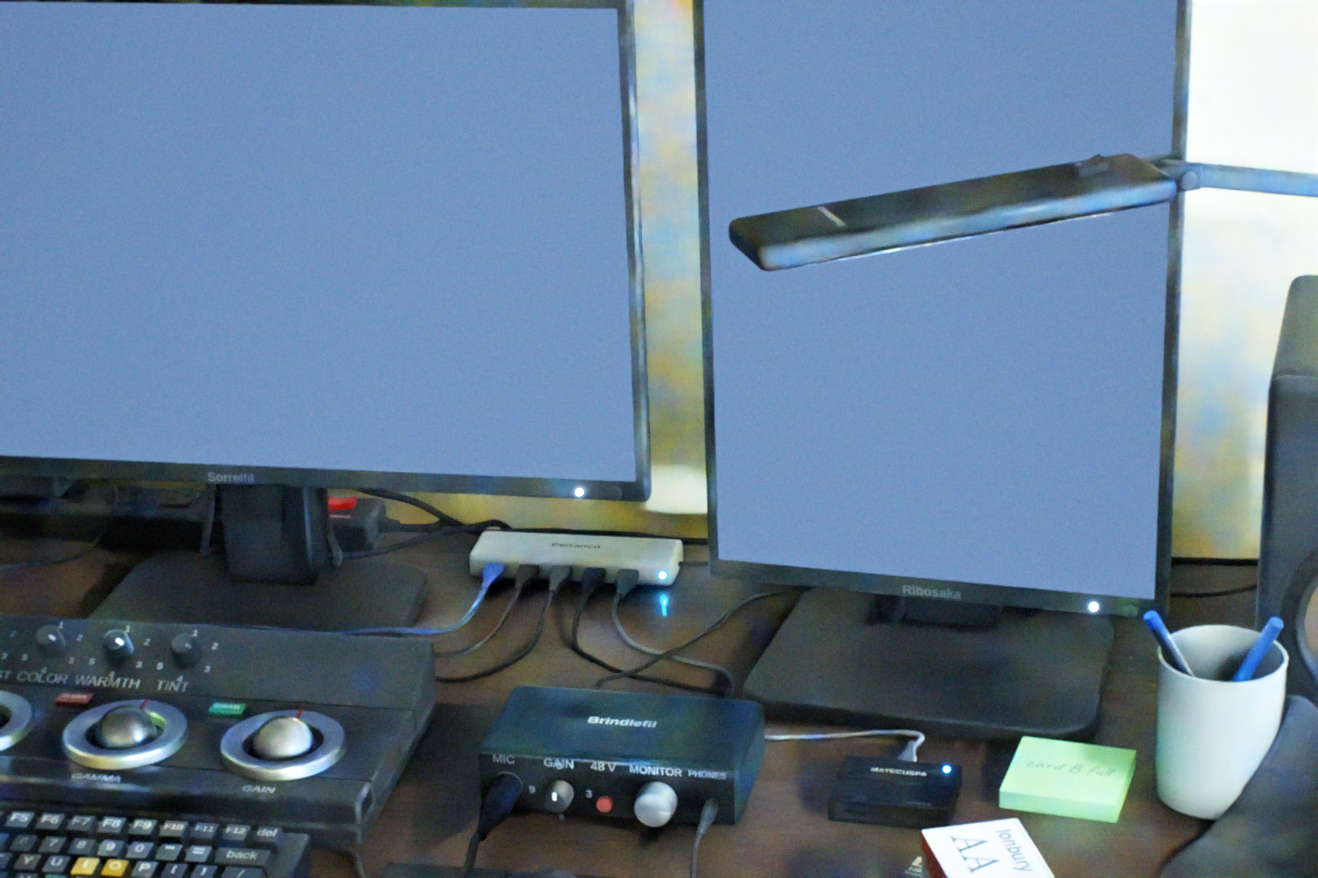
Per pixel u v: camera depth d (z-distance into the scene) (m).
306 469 2.040
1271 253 2.130
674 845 1.811
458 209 1.940
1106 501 1.914
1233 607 2.101
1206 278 2.146
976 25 1.814
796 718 1.953
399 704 1.925
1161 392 1.874
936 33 1.824
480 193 1.933
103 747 1.879
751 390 1.957
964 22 1.816
